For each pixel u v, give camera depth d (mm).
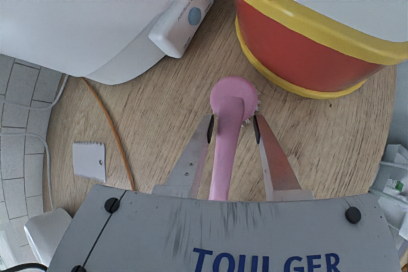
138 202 50
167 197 52
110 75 168
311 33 60
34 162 279
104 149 215
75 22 75
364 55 51
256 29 99
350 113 127
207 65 172
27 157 255
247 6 83
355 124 125
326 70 87
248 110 127
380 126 114
